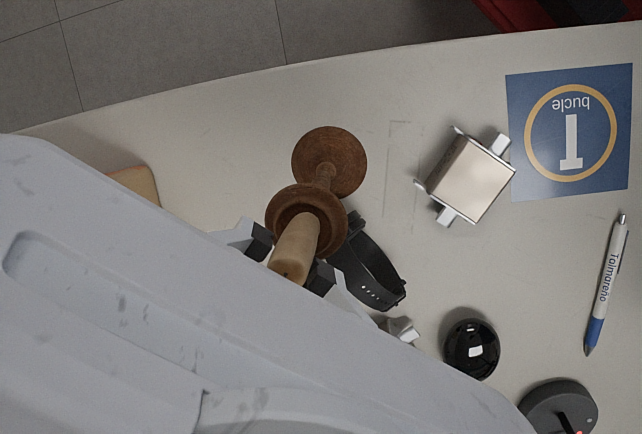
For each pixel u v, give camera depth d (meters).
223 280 0.107
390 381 0.116
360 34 0.967
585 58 0.279
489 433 0.125
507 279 0.350
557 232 0.330
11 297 0.064
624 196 0.312
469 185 0.295
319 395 0.074
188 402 0.070
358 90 0.308
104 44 1.034
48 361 0.059
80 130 0.342
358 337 0.125
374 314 0.376
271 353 0.096
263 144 0.331
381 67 0.300
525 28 0.728
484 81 0.295
